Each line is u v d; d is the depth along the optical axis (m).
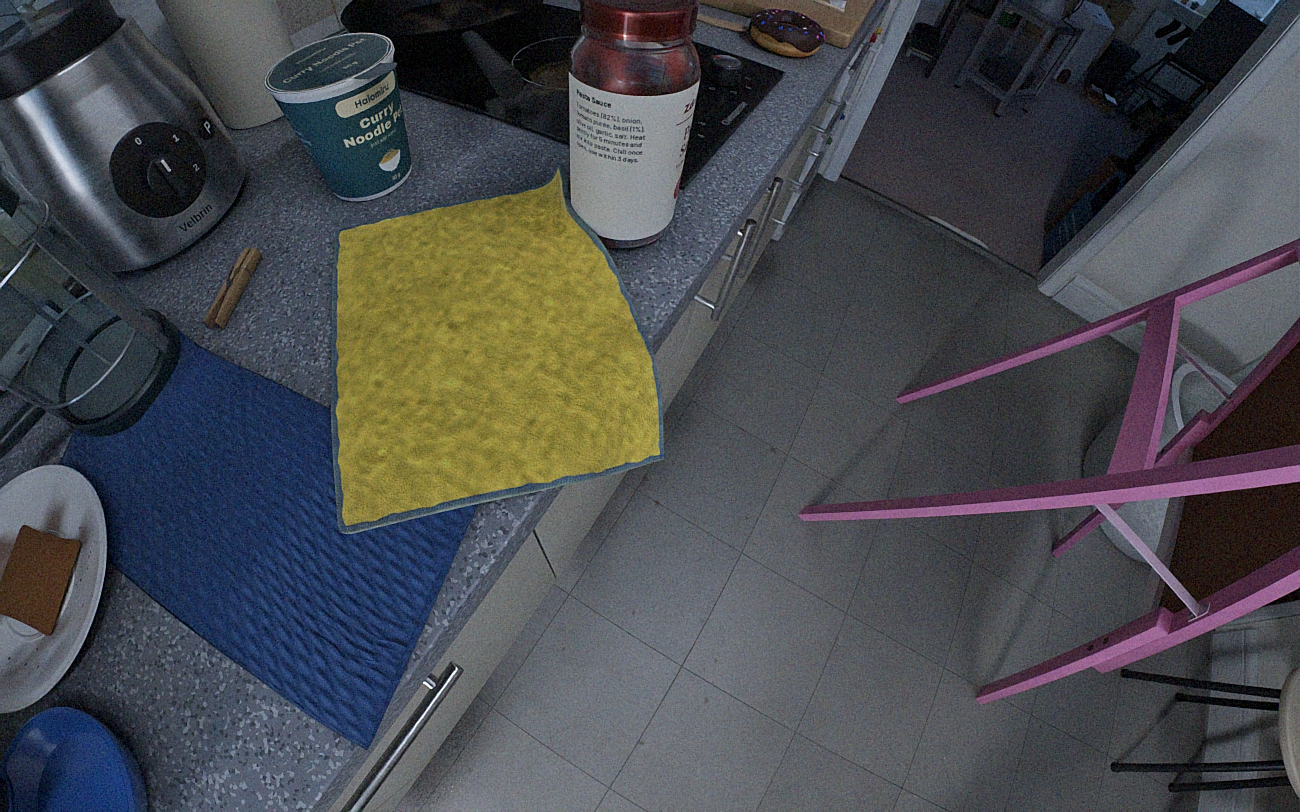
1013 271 1.624
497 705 0.915
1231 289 1.058
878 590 1.039
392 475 0.240
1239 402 0.546
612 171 0.270
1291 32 0.563
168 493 0.232
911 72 2.528
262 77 0.393
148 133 0.256
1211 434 0.605
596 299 0.305
